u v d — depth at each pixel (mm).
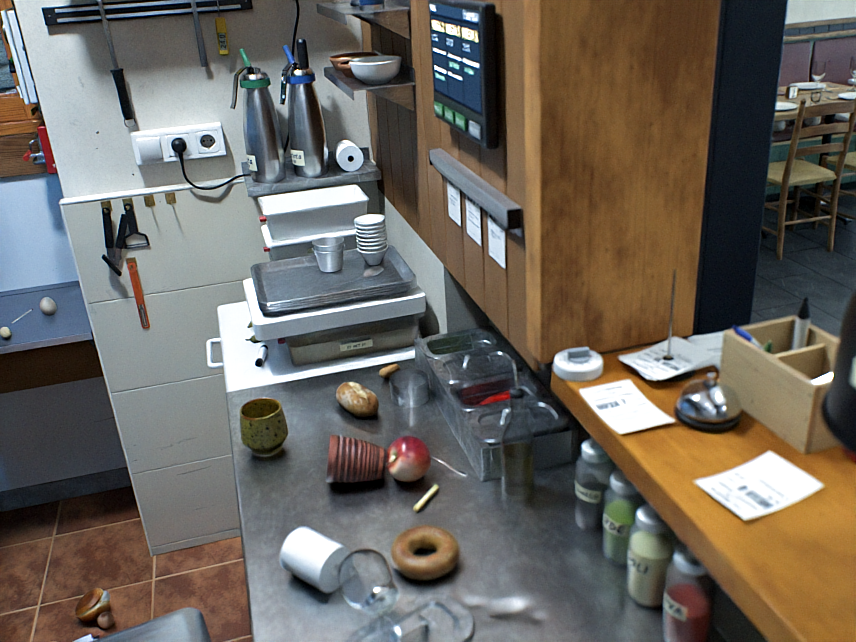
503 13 1196
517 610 1141
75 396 2814
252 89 2089
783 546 859
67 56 2046
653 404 1128
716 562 871
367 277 1935
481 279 1524
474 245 1531
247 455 1521
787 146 5356
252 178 2193
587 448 1233
